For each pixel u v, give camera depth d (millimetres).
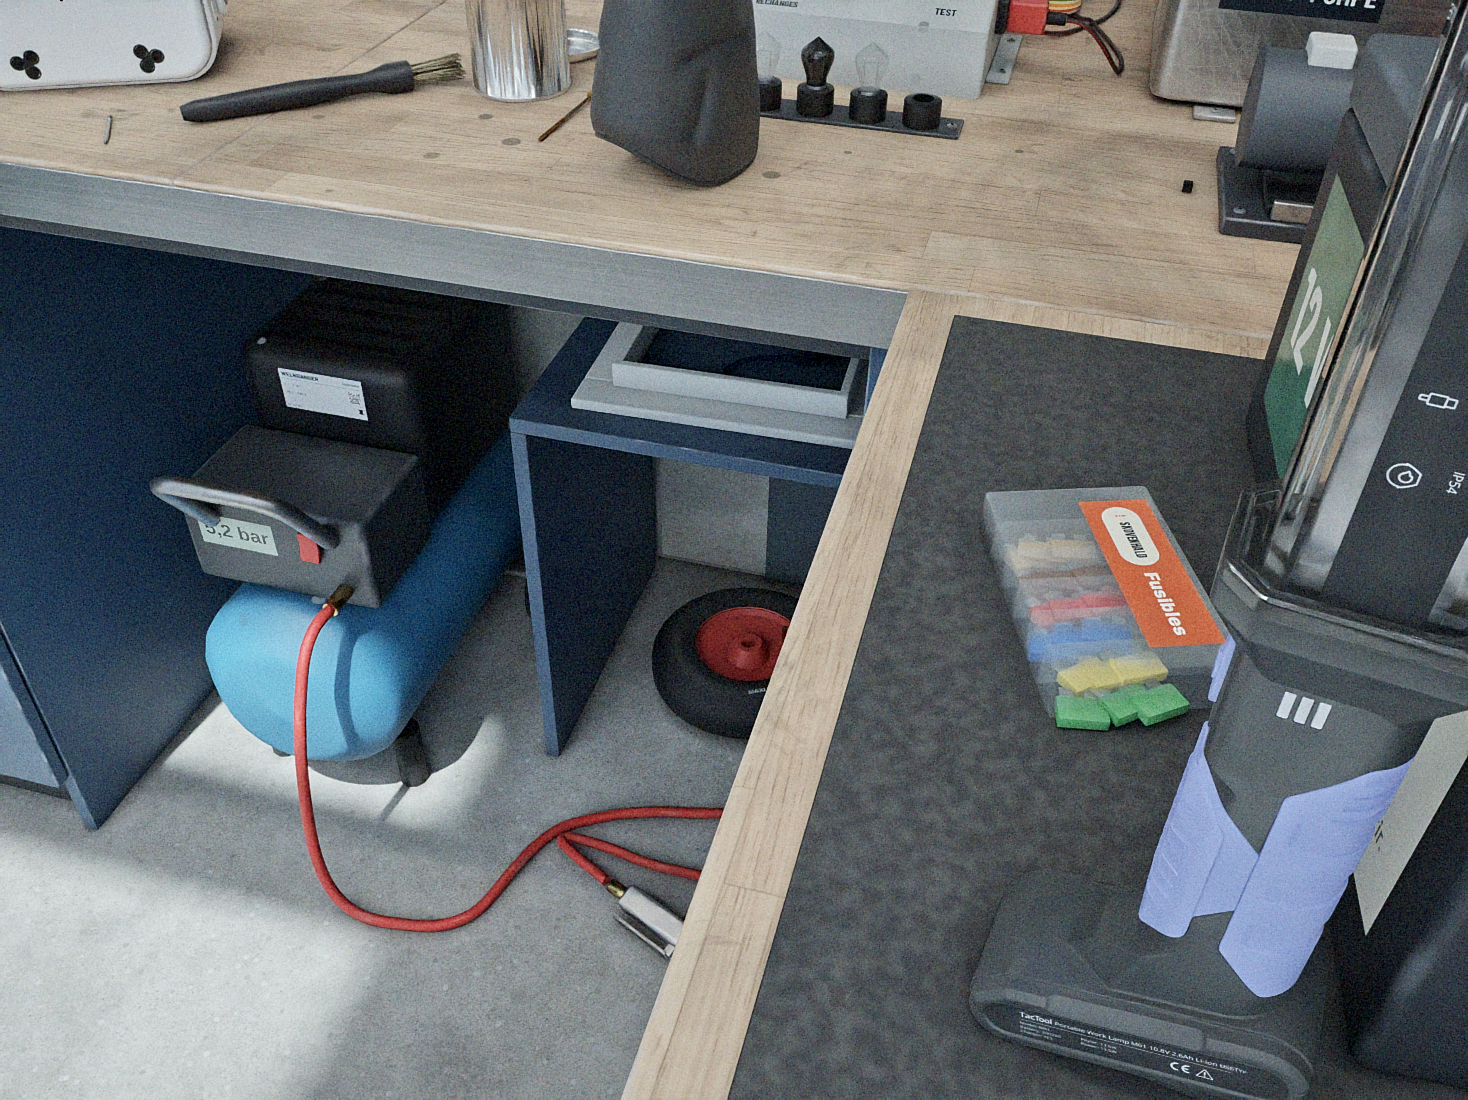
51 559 1382
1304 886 305
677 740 1673
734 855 431
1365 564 249
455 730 1679
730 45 814
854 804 445
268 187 838
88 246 1351
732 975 396
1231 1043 336
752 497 1844
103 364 1406
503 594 1889
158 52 959
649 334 1424
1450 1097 367
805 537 1856
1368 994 365
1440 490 234
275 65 1017
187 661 1656
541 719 1697
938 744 468
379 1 1150
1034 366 676
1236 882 312
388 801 1585
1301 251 572
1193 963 335
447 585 1546
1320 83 776
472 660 1780
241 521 1361
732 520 1880
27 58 941
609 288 804
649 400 1329
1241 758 289
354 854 1523
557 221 807
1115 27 1134
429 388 1413
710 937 406
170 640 1613
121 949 1417
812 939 403
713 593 1778
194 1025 1349
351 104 955
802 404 1309
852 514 579
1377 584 250
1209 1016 343
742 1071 369
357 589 1380
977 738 471
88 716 1488
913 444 623
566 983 1396
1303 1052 334
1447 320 216
